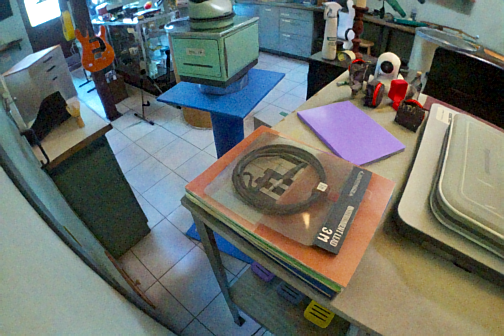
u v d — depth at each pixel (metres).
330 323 0.728
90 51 1.894
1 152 0.237
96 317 0.223
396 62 0.671
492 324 0.247
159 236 1.489
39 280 0.155
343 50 1.062
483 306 0.272
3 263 0.113
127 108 2.685
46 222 0.317
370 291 0.327
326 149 0.560
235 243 0.408
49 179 0.758
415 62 1.865
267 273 0.800
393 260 0.358
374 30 2.993
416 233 0.352
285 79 3.006
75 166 0.961
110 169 1.119
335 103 0.687
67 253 0.324
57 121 0.978
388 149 0.538
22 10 2.991
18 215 0.207
